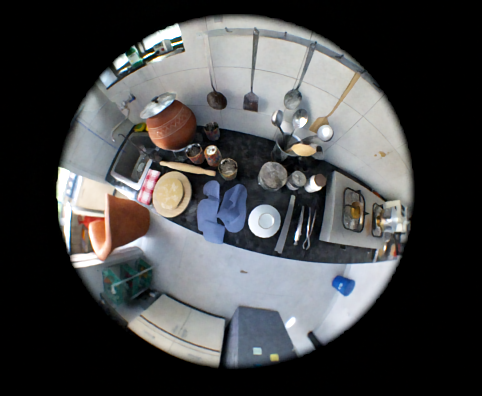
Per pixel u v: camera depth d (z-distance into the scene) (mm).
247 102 358
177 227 1273
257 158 539
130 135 643
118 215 732
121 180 540
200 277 1116
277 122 397
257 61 199
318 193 489
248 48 160
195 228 467
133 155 729
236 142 566
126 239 809
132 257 966
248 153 547
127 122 600
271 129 491
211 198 462
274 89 285
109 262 587
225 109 447
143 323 378
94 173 445
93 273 352
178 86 335
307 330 740
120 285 511
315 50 98
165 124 327
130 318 422
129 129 653
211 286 1084
